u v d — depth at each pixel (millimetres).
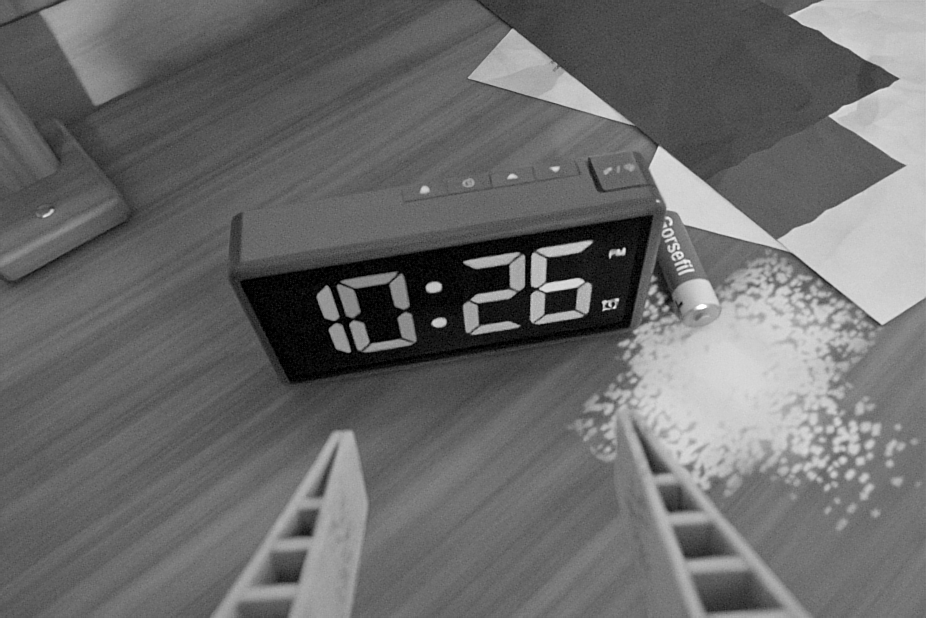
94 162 325
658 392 243
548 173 217
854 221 284
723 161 310
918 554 204
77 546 224
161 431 248
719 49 361
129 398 258
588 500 222
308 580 105
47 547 225
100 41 375
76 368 268
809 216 287
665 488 118
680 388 243
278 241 207
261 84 376
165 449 244
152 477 238
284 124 353
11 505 235
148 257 302
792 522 213
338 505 124
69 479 239
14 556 224
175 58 408
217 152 343
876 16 368
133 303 286
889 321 254
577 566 209
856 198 291
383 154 333
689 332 258
